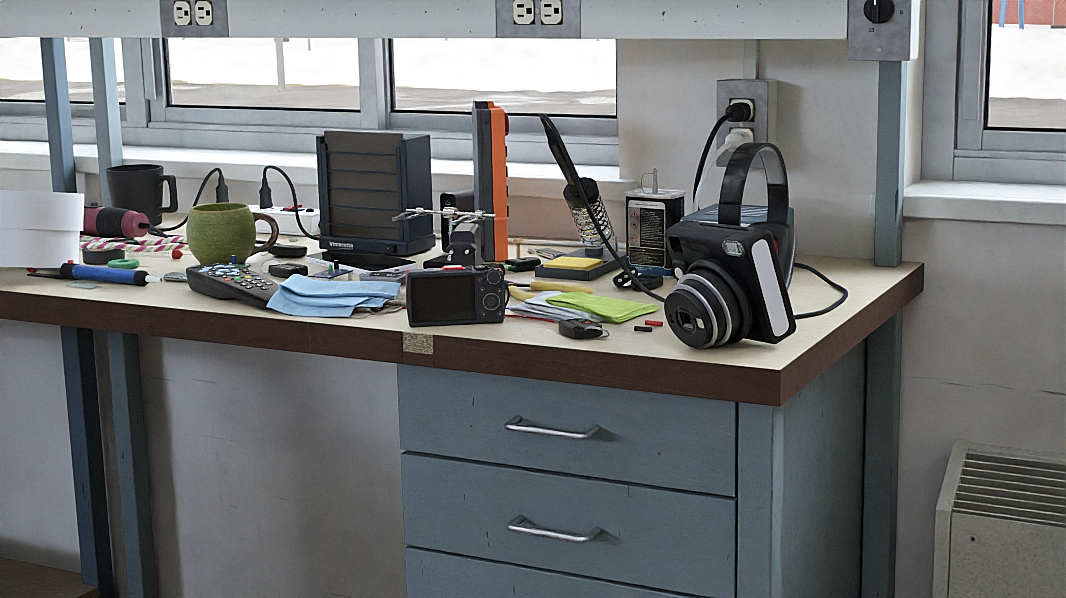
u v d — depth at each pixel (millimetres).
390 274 1993
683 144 2188
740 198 1714
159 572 2816
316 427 2586
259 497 2673
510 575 1800
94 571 2801
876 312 1861
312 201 2500
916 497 2134
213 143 2731
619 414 1693
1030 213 1968
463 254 1867
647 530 1706
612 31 1936
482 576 1819
